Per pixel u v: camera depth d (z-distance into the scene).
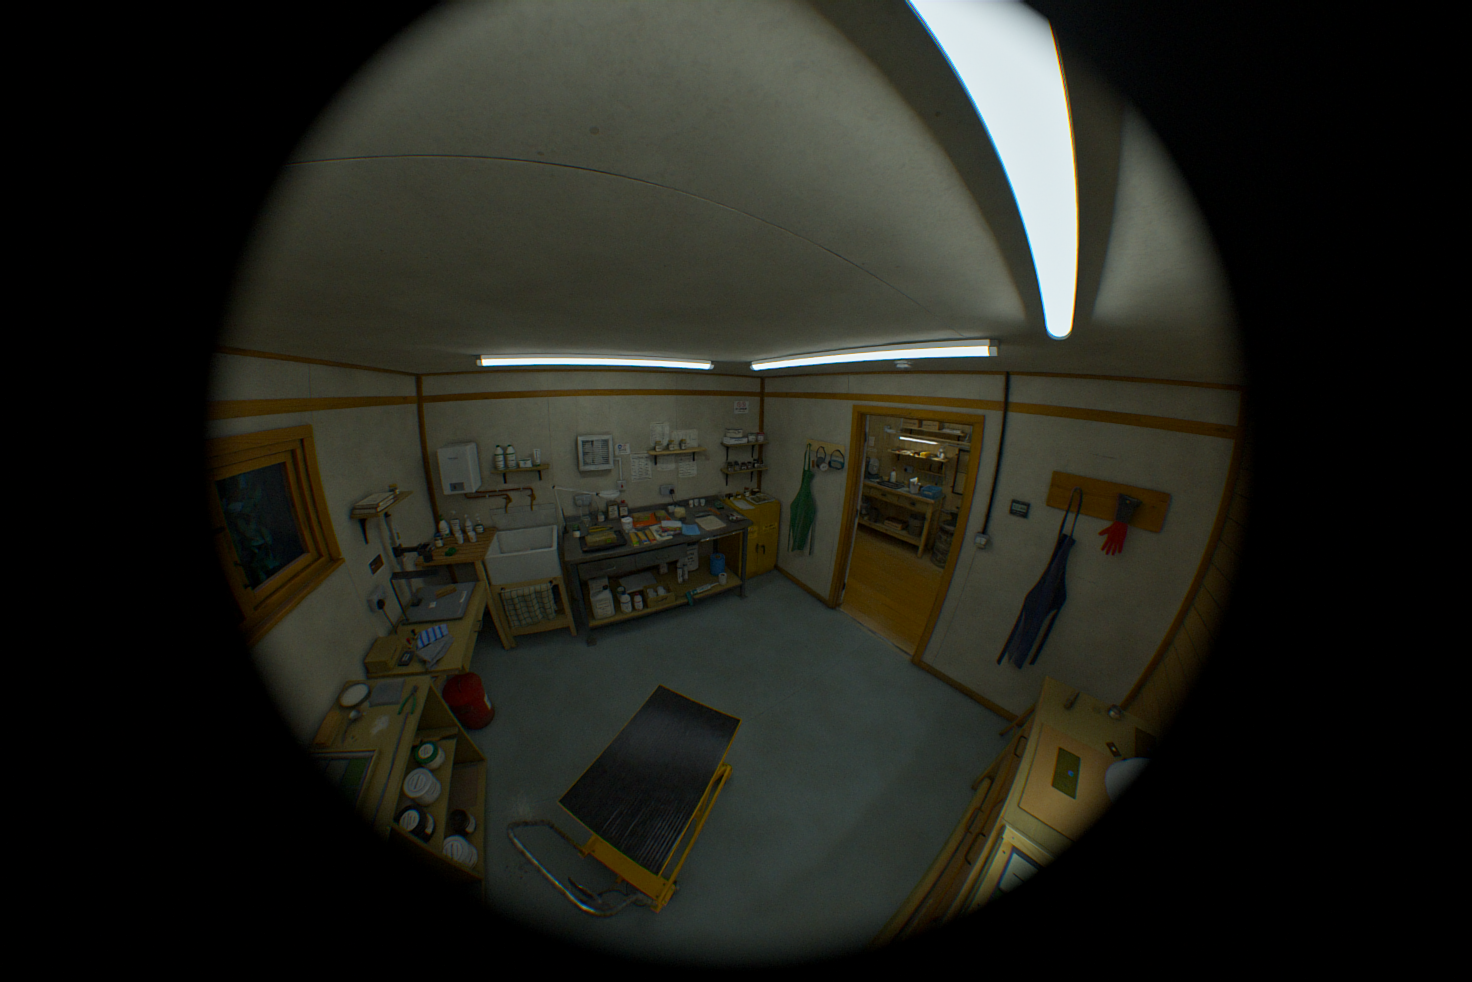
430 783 0.443
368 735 0.379
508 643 1.762
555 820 0.697
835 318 0.801
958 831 0.518
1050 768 0.360
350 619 0.659
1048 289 0.277
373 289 0.323
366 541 0.913
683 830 0.530
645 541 2.184
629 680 1.720
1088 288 0.282
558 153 0.187
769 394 3.276
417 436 1.622
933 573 2.975
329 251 0.177
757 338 1.172
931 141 0.157
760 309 0.765
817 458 2.615
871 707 1.459
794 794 0.956
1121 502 0.738
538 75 0.102
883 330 0.874
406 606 1.130
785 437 3.097
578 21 0.072
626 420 2.624
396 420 1.332
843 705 1.512
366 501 0.919
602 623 2.056
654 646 2.091
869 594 2.749
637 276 0.529
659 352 1.577
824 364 1.926
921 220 0.279
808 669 1.868
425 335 0.709
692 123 0.174
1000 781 0.506
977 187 0.192
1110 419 0.809
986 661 1.297
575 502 2.470
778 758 1.181
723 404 3.139
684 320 0.896
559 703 1.412
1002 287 0.395
